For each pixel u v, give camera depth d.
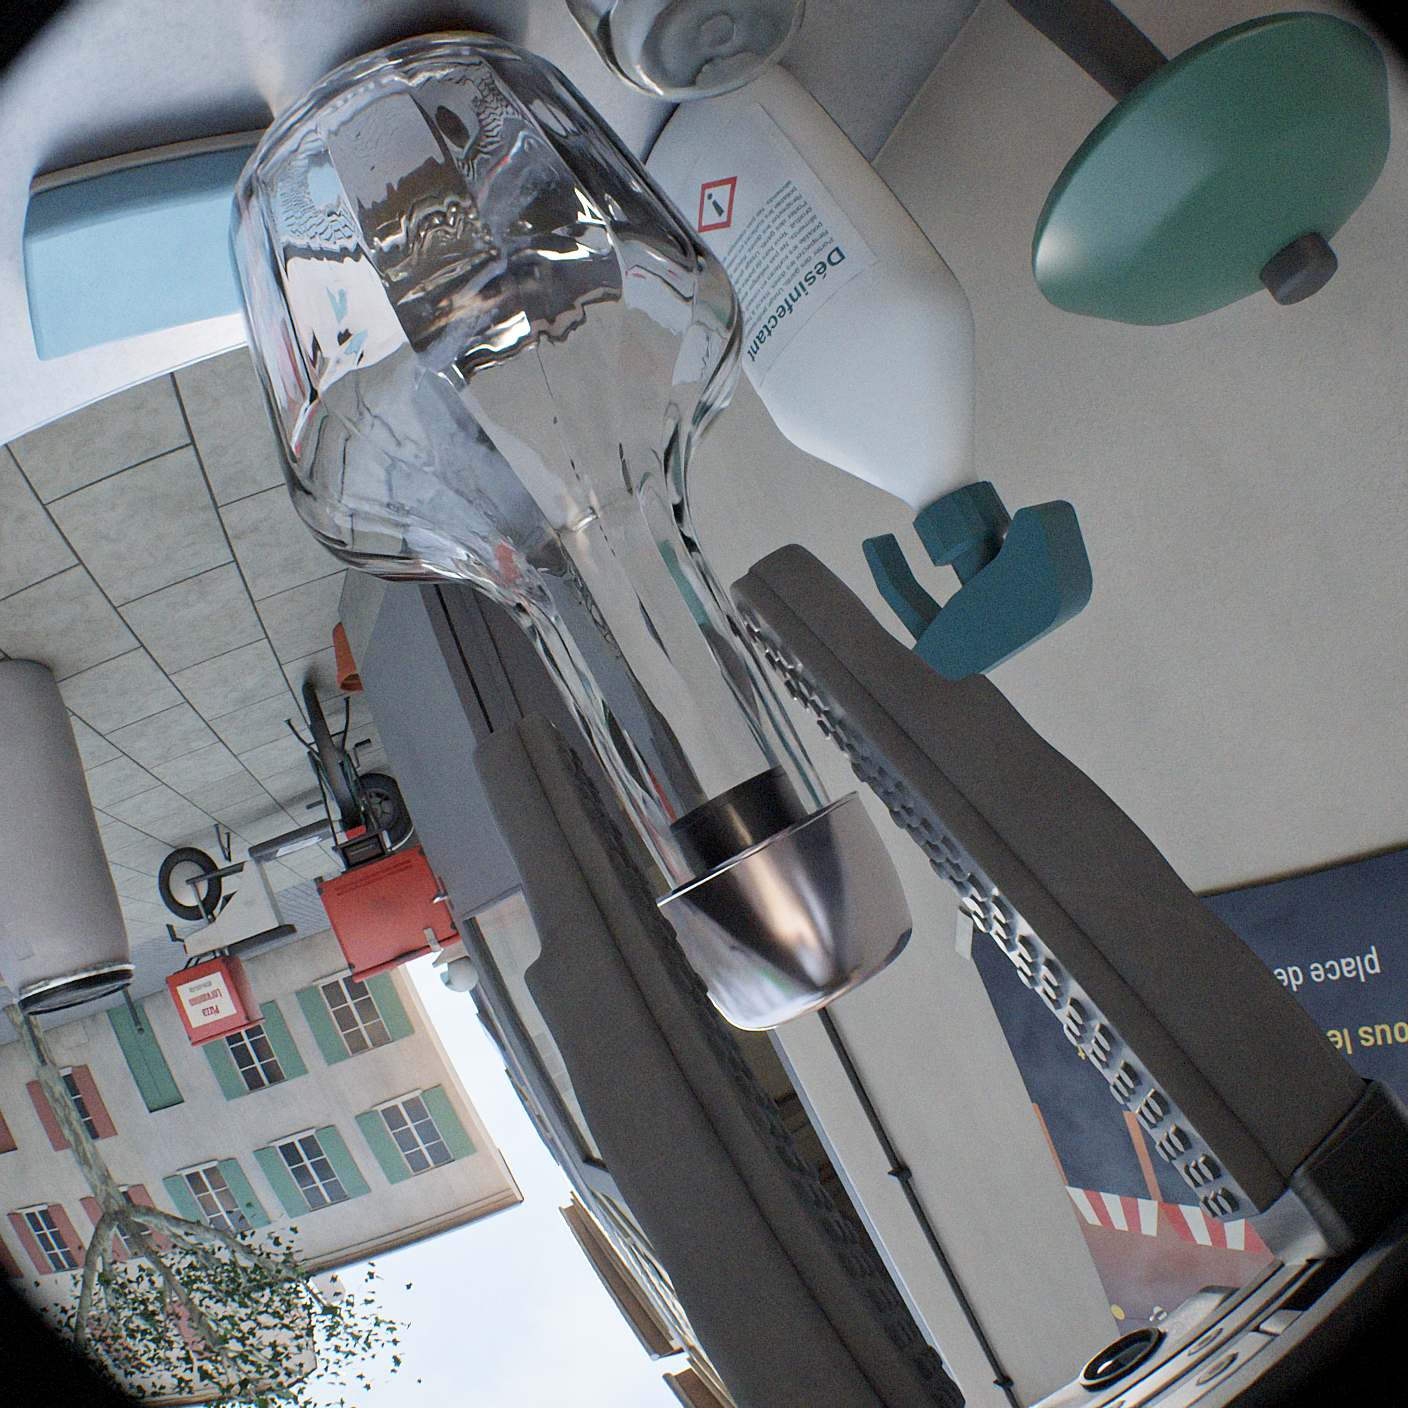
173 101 0.185
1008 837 0.075
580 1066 0.075
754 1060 2.649
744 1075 0.080
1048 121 0.297
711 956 0.103
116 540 1.689
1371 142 0.124
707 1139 0.066
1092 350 0.337
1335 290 0.219
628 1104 0.071
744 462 0.631
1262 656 0.309
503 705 1.954
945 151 0.357
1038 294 0.350
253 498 1.893
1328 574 0.267
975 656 0.298
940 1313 0.836
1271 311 0.249
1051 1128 0.533
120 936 1.828
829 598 0.103
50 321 0.204
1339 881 0.289
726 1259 0.059
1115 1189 0.479
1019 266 0.352
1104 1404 0.050
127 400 1.314
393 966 2.740
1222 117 0.122
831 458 0.319
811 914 0.099
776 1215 0.061
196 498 1.751
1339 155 0.126
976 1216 0.680
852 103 0.346
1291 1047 0.052
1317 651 0.282
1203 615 0.333
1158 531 0.341
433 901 2.432
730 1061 0.077
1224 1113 0.052
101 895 1.795
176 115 0.191
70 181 0.178
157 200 0.193
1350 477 0.244
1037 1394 0.666
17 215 0.178
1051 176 0.312
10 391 0.249
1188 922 0.064
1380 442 0.226
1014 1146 0.591
